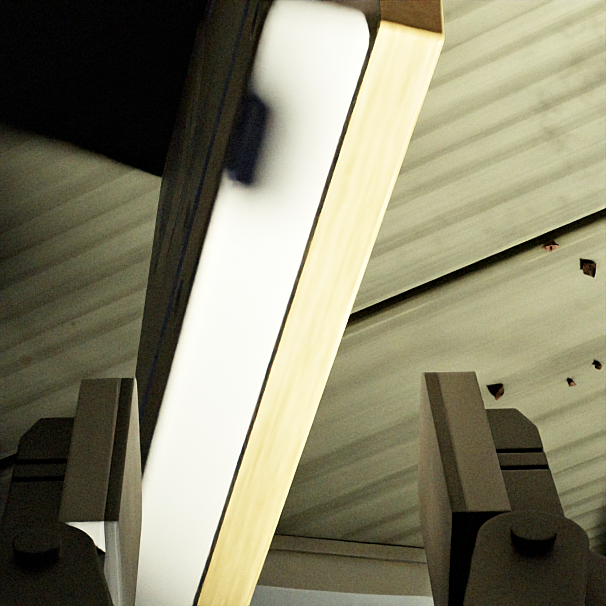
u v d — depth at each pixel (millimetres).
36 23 393
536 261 441
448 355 461
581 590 183
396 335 456
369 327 454
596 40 399
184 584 314
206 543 307
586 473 490
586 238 436
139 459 232
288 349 277
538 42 399
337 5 241
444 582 207
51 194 424
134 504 221
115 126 412
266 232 263
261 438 289
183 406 286
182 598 317
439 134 415
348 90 247
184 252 301
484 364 463
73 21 393
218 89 291
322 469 487
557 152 419
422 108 410
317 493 493
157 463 294
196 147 317
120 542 197
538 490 210
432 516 220
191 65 386
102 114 409
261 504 300
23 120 410
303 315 272
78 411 217
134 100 407
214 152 273
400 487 493
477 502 200
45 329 452
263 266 267
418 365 463
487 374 465
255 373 281
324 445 481
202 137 306
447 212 430
